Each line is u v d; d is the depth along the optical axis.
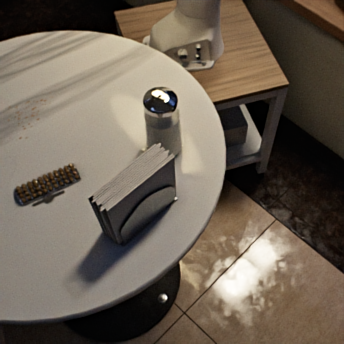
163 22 1.162
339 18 1.205
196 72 1.202
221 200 1.566
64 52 0.893
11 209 0.722
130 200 0.630
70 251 0.694
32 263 0.681
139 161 0.639
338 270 1.466
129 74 0.875
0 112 0.814
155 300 1.361
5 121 0.805
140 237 0.712
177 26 1.134
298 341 1.349
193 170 0.778
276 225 1.531
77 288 0.667
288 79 1.512
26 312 0.646
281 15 1.345
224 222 1.525
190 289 1.407
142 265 0.690
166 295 1.375
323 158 1.646
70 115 0.819
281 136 1.715
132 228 0.688
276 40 1.430
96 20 1.960
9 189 0.740
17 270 0.675
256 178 1.617
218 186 0.765
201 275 1.431
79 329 1.315
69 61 0.883
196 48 1.152
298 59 1.417
